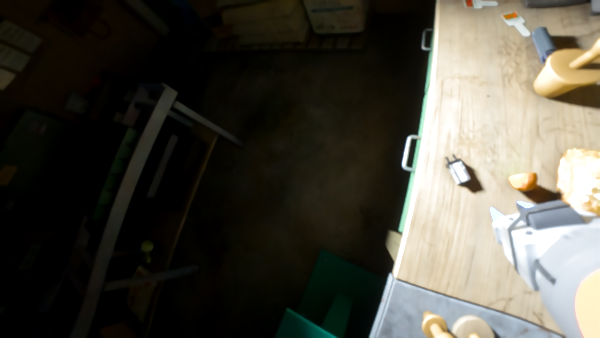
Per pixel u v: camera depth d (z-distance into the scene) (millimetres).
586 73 308
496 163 398
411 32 1536
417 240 413
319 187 1406
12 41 1665
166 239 1351
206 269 1503
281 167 1556
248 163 1673
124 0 2341
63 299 890
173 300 1517
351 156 1396
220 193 1678
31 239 1744
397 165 1273
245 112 1865
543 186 347
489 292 331
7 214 1812
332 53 1737
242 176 1653
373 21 1702
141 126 2472
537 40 419
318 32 1679
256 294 1315
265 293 1298
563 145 351
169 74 2624
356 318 1066
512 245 173
